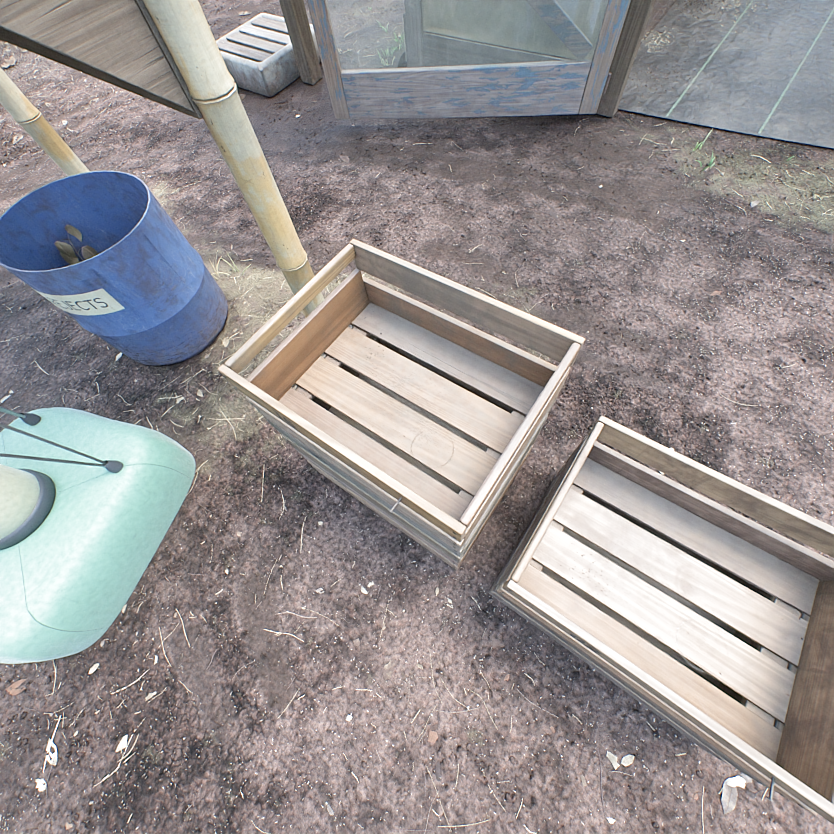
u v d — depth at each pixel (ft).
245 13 8.087
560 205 4.626
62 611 2.593
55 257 3.621
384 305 2.605
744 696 1.976
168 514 3.209
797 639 2.061
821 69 5.286
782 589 2.163
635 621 2.152
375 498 2.273
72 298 3.117
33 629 2.497
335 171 5.379
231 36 6.711
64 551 2.638
